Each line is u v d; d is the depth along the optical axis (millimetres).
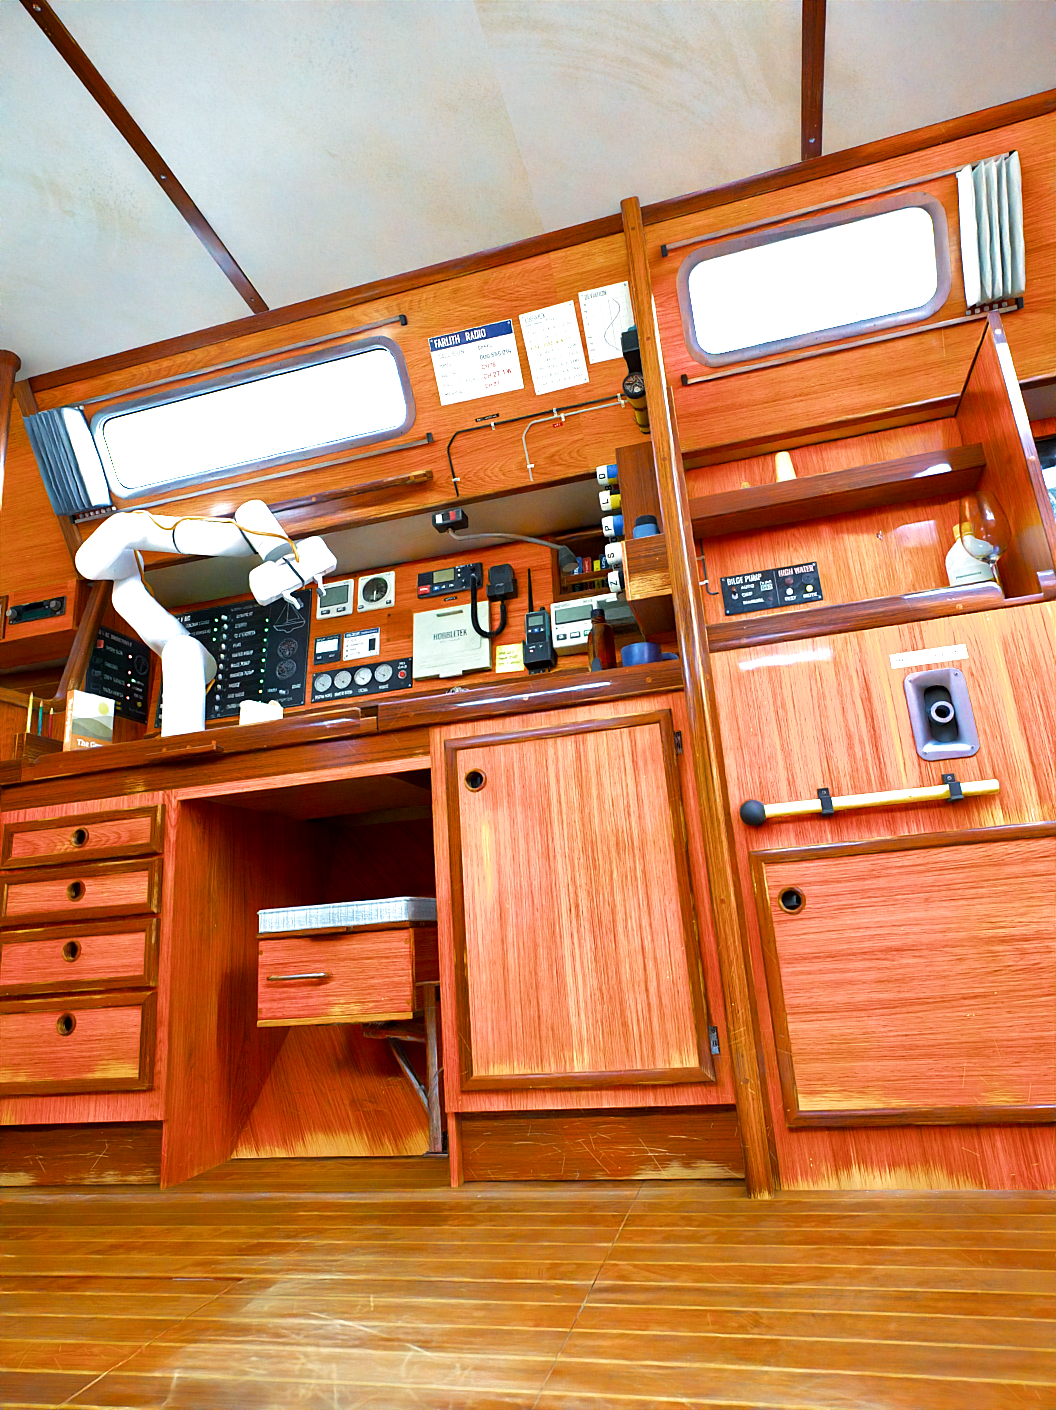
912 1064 1271
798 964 1347
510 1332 901
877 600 1470
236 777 1748
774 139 1677
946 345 1764
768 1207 1219
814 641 1481
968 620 1421
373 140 1650
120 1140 1659
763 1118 1287
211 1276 1130
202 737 1771
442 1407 769
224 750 1749
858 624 1468
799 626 1495
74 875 1771
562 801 1539
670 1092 1382
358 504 2103
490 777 1587
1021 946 1271
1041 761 1338
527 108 1606
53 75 1522
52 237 1817
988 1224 1093
